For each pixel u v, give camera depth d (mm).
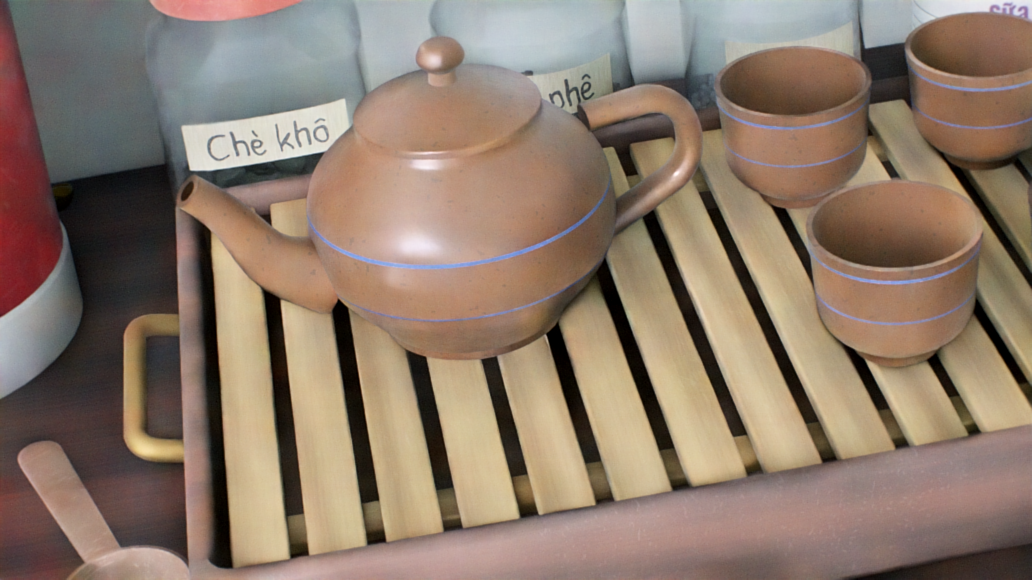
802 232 821
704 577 697
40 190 860
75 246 953
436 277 727
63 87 1002
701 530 687
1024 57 852
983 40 859
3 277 840
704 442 714
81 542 721
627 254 819
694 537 688
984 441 690
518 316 742
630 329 839
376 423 743
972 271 717
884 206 753
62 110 1008
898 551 704
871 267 705
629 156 896
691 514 683
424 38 1018
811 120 798
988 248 796
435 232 723
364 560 674
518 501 708
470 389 754
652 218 908
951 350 743
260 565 675
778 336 824
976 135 822
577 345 770
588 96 920
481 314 735
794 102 855
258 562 685
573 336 775
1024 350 738
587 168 749
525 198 729
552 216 732
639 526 682
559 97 914
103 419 836
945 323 718
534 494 704
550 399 744
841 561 702
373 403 753
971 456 689
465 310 733
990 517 703
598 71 918
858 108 806
